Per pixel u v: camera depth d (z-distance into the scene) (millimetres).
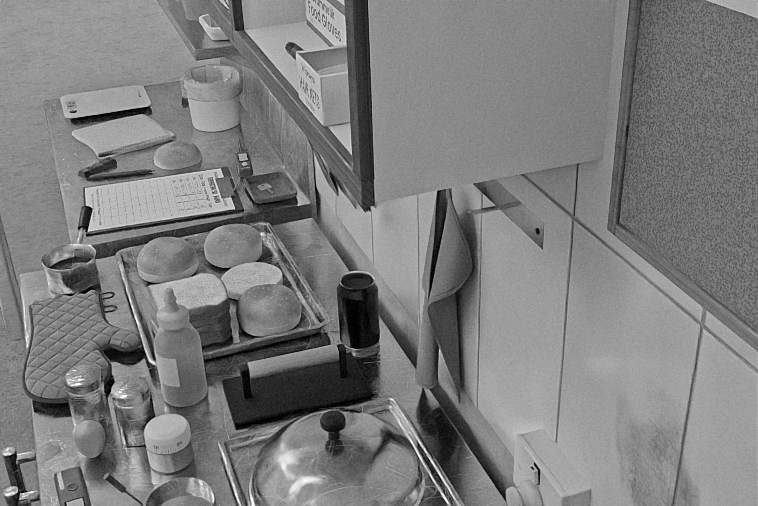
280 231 1941
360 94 811
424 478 1307
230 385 1495
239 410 1442
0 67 2580
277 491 1236
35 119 2674
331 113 962
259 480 1265
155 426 1333
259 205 2043
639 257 906
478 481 1309
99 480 1334
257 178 2137
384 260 1676
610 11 861
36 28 2566
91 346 1567
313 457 1248
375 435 1283
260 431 1392
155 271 1757
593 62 880
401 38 804
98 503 1296
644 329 923
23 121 2666
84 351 1554
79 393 1383
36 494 1463
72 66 2643
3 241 2814
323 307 1694
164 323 1405
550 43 855
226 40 1864
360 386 1482
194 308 1554
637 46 833
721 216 771
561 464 1133
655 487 962
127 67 2695
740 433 813
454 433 1395
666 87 806
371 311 1542
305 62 984
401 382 1502
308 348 1589
